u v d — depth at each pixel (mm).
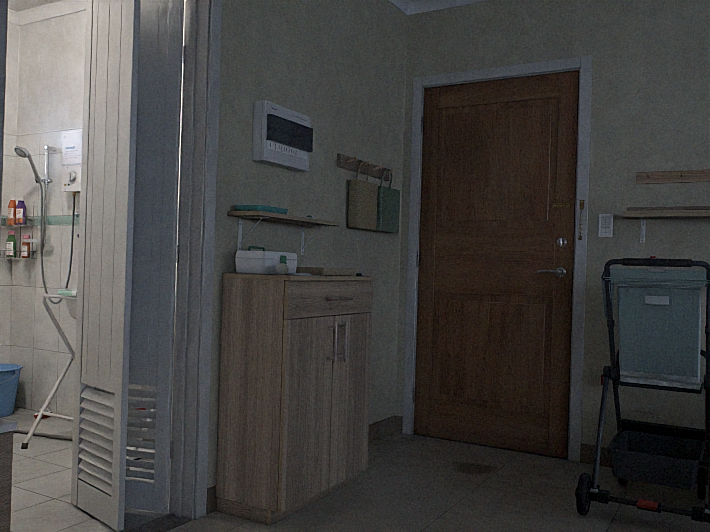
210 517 2606
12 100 4453
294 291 2552
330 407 2803
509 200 3755
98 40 2608
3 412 4133
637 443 3084
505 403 3752
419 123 4019
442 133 3967
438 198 3973
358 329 2993
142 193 2643
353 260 3600
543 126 3668
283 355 2520
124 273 2417
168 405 2602
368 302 3067
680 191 3324
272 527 2525
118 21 2498
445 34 3958
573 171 3583
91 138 2631
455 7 3929
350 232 3565
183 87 2632
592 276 3524
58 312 4238
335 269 2920
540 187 3671
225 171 2687
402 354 4062
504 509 2795
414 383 4021
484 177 3829
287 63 3032
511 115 3757
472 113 3871
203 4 2588
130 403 2661
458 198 3905
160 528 2472
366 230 3717
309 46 3182
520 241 3719
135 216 2651
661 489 3124
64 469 3144
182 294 2601
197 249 2582
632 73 3443
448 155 3940
